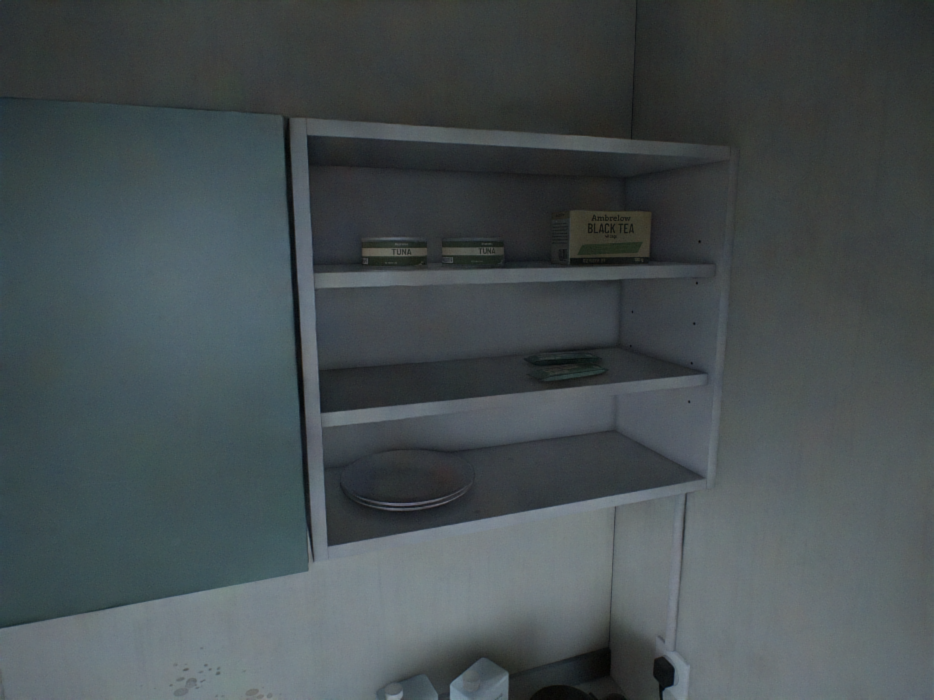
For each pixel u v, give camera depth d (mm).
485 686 958
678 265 823
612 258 839
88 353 560
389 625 1048
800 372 749
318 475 679
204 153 566
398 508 753
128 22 765
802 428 751
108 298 558
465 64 929
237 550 641
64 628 860
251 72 825
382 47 881
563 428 1085
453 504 809
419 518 769
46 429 558
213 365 601
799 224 737
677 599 998
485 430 1029
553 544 1144
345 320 911
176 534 616
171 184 561
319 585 989
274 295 611
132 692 909
